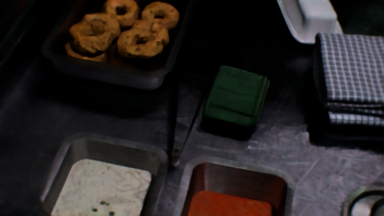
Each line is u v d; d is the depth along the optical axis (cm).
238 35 116.9
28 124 95.9
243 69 109.6
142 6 121.6
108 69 99.4
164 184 89.2
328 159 95.0
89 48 102.9
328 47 104.3
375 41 107.2
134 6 116.8
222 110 98.3
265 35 117.6
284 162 93.9
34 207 83.9
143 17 114.6
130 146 93.7
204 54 111.9
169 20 114.4
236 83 102.1
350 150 96.7
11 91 100.8
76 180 93.7
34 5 109.3
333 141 97.9
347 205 86.9
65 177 92.9
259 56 112.7
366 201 89.0
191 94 103.8
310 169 93.2
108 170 95.6
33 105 99.1
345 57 102.9
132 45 102.8
